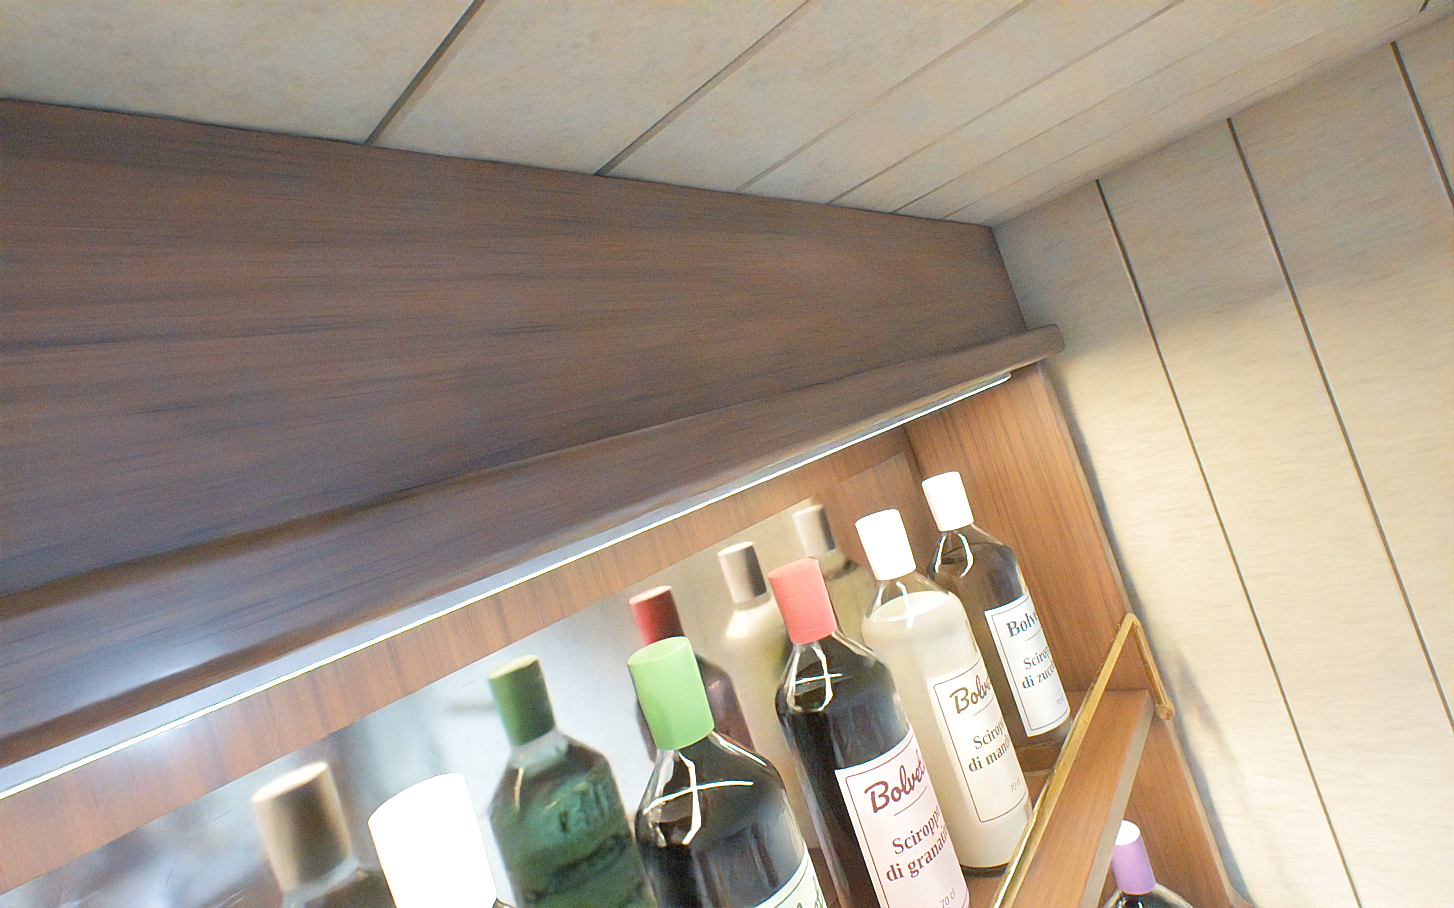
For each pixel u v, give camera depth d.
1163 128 0.591
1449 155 0.555
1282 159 0.616
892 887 0.430
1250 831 0.723
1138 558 0.741
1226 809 0.733
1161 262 0.683
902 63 0.316
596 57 0.237
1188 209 0.663
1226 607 0.701
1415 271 0.578
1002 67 0.357
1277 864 0.714
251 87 0.198
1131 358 0.713
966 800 0.521
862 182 0.469
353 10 0.183
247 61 0.188
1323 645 0.659
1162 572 0.730
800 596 0.460
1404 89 0.564
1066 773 0.470
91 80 0.177
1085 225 0.717
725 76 0.278
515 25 0.209
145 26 0.167
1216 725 0.725
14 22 0.155
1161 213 0.676
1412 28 0.544
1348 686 0.653
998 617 0.625
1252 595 0.686
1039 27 0.327
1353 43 0.530
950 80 0.352
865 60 0.302
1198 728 0.736
